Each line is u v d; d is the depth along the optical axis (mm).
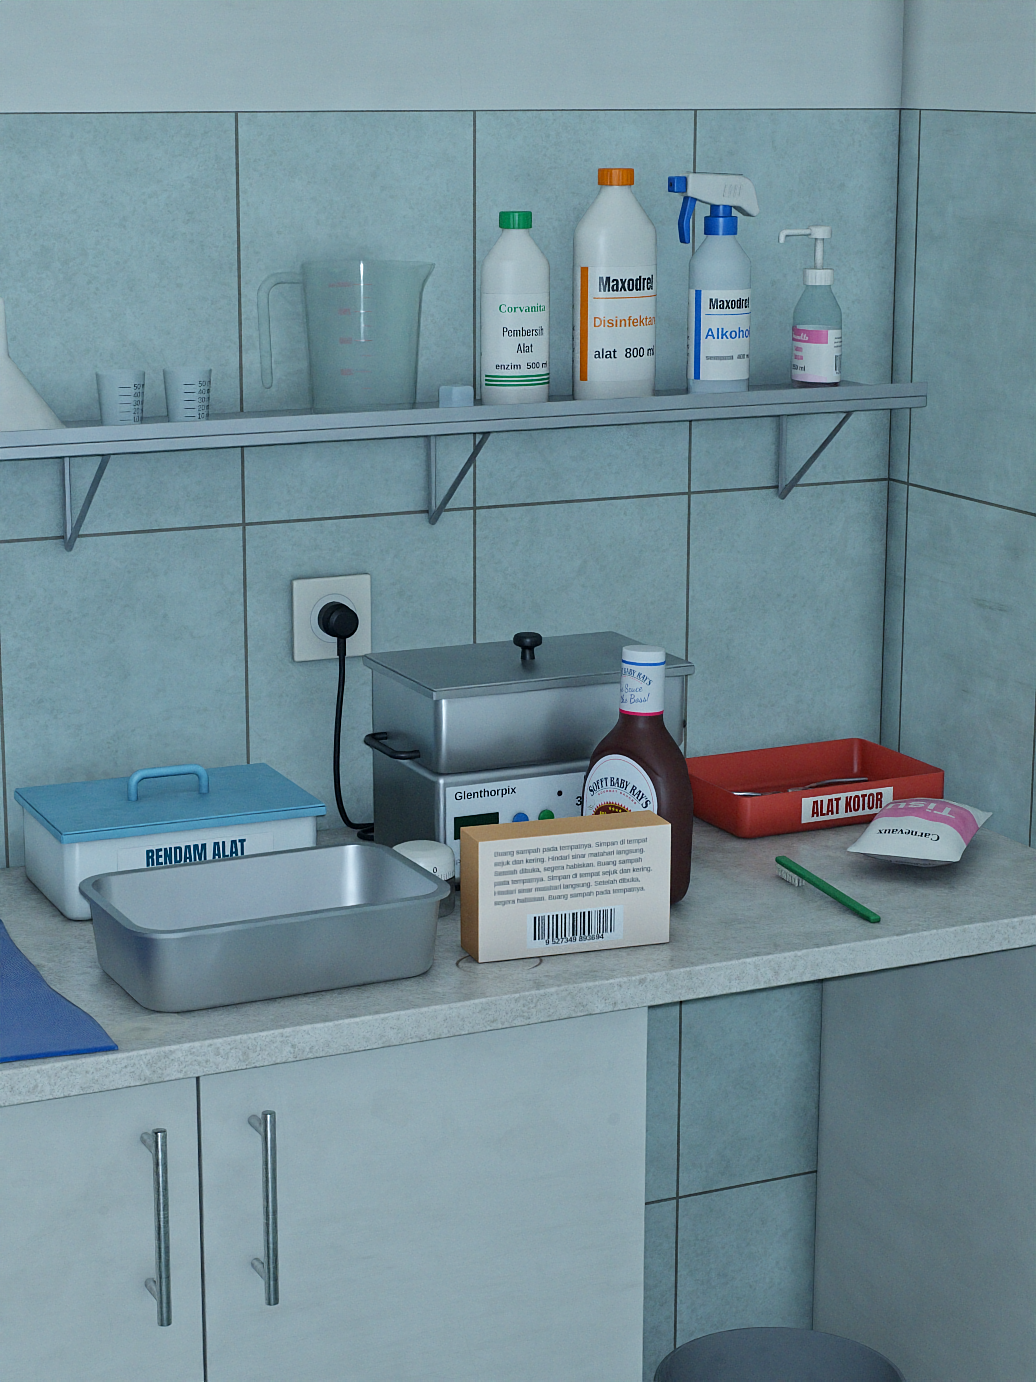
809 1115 3183
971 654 2942
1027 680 2854
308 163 2696
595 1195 2465
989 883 2662
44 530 2657
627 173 2743
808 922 2540
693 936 2498
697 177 2783
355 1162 2354
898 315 3009
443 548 2841
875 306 3004
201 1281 2324
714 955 2445
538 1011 2355
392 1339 2405
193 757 2769
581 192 2827
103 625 2701
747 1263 3187
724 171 2893
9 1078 2161
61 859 2531
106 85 2596
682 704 2684
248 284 2695
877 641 3092
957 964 2895
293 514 2763
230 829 2575
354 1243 2369
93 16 2578
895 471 3043
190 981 2284
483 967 2411
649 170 2855
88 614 2692
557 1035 2415
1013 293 2815
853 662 3084
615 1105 2455
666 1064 3085
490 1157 2410
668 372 2912
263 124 2669
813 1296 3238
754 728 3046
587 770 2604
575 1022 2420
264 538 2755
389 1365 2409
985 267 2855
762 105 2896
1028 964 2779
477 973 2395
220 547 2737
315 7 2668
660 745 2556
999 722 2907
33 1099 2174
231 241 2679
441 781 2589
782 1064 3152
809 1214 3211
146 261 2647
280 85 2668
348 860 2514
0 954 2430
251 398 2720
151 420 2647
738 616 3008
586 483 2896
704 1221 3150
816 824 2839
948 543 2962
